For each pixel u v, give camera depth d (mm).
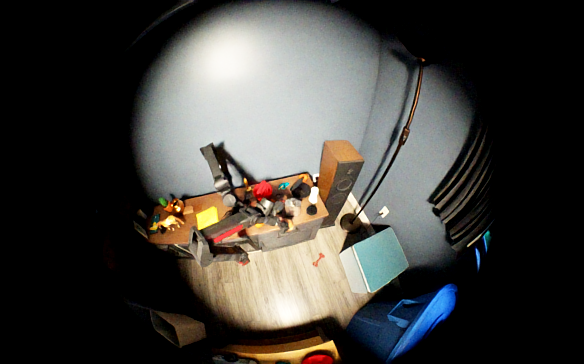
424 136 505
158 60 221
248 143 873
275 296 859
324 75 655
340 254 1066
